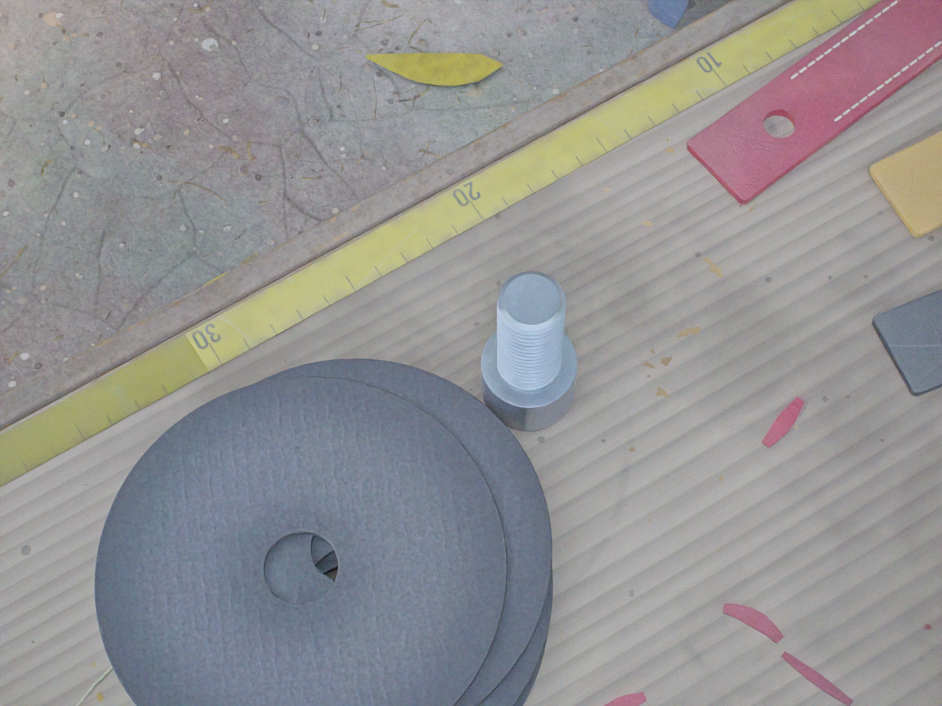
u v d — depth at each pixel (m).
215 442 0.531
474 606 0.509
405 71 1.565
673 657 0.514
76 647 0.518
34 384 0.553
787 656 0.513
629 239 0.572
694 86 0.595
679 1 1.549
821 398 0.548
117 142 1.544
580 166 0.583
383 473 0.526
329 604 0.509
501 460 0.530
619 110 0.591
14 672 0.515
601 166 0.583
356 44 1.584
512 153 0.586
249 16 1.598
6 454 0.543
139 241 1.503
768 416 0.545
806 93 0.589
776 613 0.519
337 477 0.526
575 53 1.577
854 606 0.520
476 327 0.559
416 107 1.555
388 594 0.510
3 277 1.490
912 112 0.590
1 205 1.519
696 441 0.542
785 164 0.578
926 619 0.518
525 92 1.561
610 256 0.569
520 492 0.526
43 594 0.524
